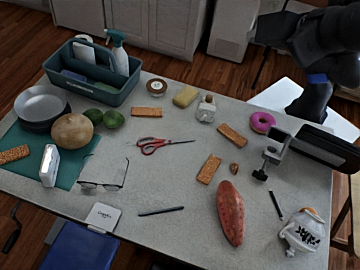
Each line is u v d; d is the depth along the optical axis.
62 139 1.011
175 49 2.451
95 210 0.948
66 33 2.673
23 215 1.668
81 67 1.272
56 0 2.484
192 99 1.268
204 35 2.843
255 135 1.204
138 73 1.273
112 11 2.389
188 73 2.502
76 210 0.953
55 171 1.000
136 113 1.197
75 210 0.953
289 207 1.027
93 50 1.269
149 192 1.013
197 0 2.093
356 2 0.532
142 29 2.414
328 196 1.066
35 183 0.995
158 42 2.456
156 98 1.277
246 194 1.042
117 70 1.204
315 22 0.580
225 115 1.254
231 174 1.084
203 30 2.622
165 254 0.900
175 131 1.179
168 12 2.239
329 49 0.589
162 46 2.471
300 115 1.392
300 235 0.867
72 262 0.823
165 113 1.231
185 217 0.972
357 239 1.064
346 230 1.787
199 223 0.964
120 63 1.209
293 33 0.641
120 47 1.181
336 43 0.564
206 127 1.206
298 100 1.391
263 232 0.966
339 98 2.487
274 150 1.078
